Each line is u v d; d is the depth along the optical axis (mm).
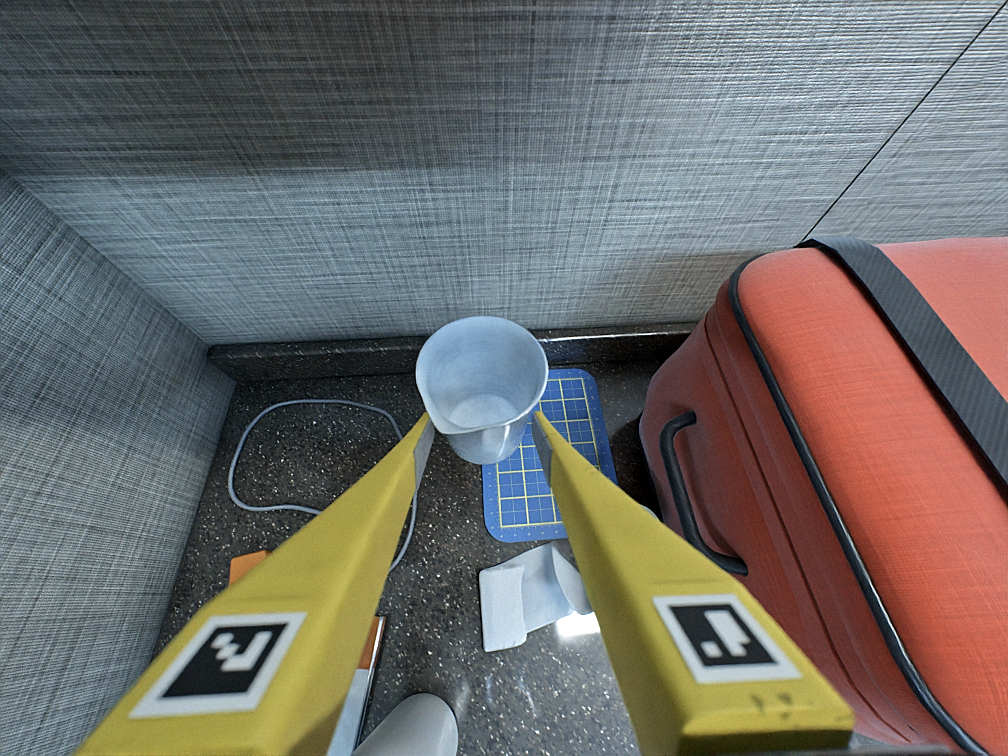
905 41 209
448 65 202
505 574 328
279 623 60
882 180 281
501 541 349
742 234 317
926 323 187
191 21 181
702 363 260
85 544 264
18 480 229
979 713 128
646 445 356
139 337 314
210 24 182
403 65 201
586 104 223
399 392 421
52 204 252
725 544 236
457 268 325
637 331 405
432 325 389
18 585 227
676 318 410
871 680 156
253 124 220
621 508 96
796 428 184
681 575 72
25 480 233
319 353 387
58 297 256
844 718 50
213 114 214
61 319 257
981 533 145
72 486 258
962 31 208
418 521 356
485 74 207
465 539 349
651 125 236
